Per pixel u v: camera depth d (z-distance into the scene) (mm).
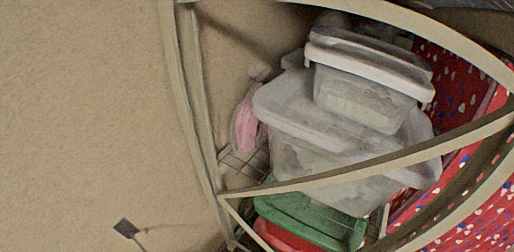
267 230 1132
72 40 225
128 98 408
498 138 145
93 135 347
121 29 316
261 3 707
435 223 238
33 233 190
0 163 119
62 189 284
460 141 175
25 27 116
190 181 773
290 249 1041
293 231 786
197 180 817
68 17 194
